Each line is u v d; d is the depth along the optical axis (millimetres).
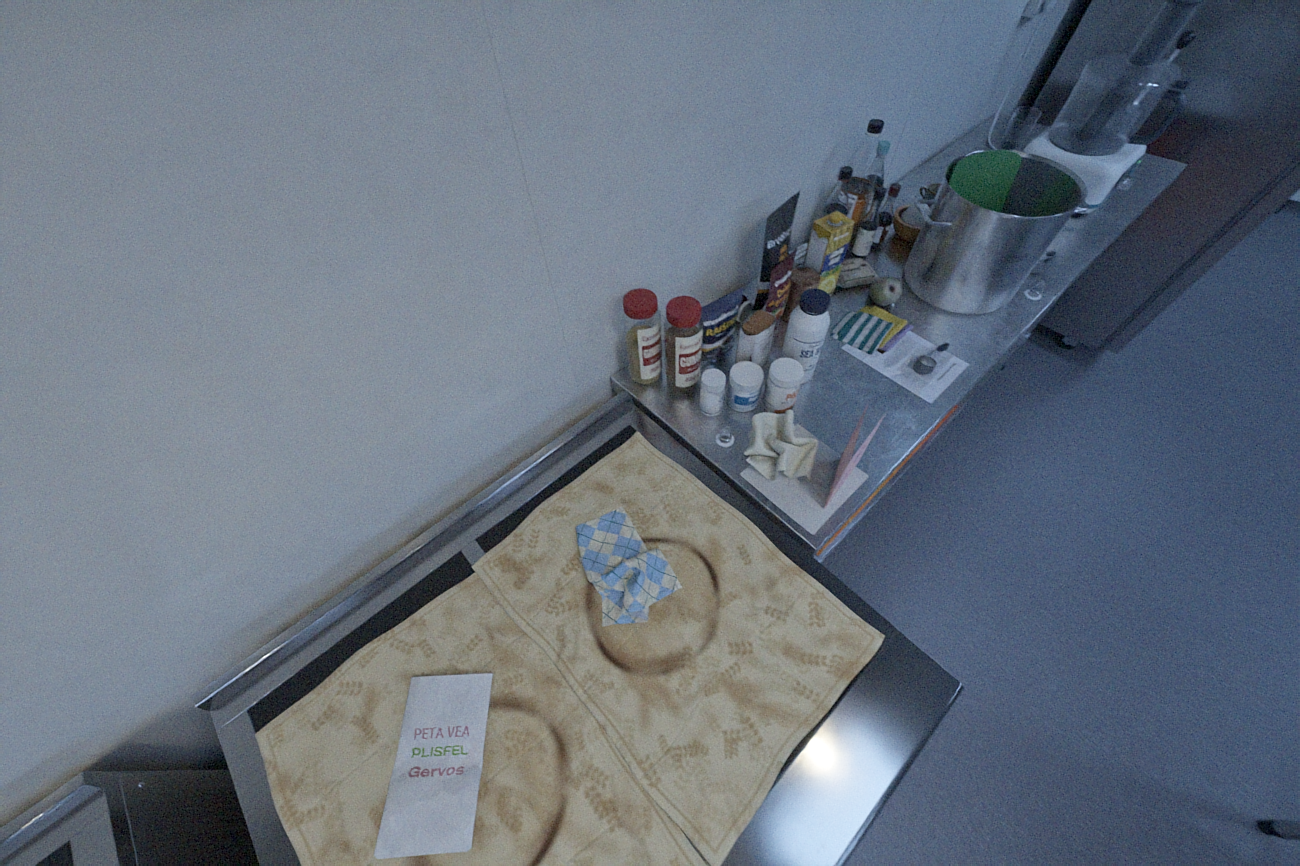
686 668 799
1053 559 1795
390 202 619
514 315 865
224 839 850
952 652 1632
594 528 936
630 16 685
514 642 831
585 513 961
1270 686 1558
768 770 717
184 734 931
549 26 623
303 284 608
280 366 647
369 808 709
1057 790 1422
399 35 529
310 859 681
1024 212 1218
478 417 955
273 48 474
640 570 836
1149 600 1706
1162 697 1545
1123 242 1925
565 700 778
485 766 732
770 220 1065
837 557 1829
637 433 1062
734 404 1072
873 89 1198
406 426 848
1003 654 1623
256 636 902
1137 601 1705
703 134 909
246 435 671
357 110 542
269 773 738
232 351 599
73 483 576
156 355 553
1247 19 1471
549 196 769
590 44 670
